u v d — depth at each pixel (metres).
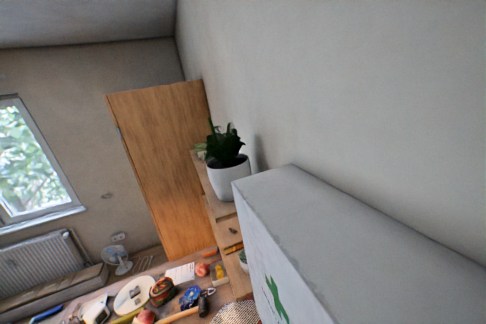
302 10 0.310
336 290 0.185
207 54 0.976
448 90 0.176
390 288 0.180
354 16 0.236
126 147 1.247
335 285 0.189
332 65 0.283
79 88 2.059
